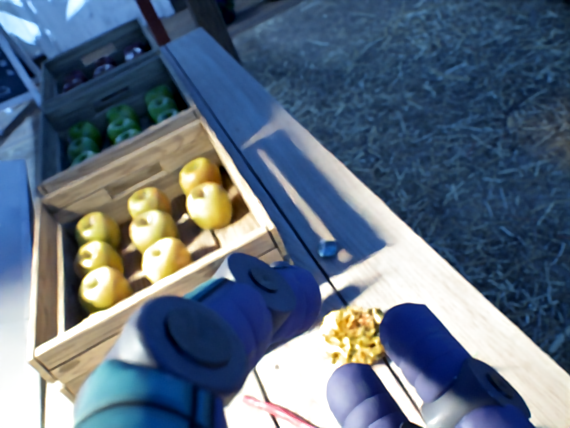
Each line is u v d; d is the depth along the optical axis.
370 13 3.346
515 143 1.959
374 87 2.640
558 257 1.534
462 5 2.955
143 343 0.051
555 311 1.415
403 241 0.777
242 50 3.680
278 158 1.074
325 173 0.976
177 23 4.706
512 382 0.572
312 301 0.087
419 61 2.670
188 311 0.058
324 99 2.735
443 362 0.082
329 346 0.646
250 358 0.064
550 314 1.413
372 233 0.813
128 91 1.478
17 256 1.150
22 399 0.822
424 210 1.862
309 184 0.968
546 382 0.561
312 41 3.355
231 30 4.058
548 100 2.077
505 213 1.723
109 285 0.823
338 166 0.978
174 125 1.074
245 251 0.697
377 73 2.736
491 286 1.536
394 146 2.210
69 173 1.054
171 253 0.824
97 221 0.973
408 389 0.606
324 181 0.958
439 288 0.693
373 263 0.765
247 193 0.775
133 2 4.853
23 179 1.472
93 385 0.051
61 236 1.009
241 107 1.314
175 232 0.931
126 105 1.377
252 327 0.067
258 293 0.072
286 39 3.539
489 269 1.582
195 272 0.687
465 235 1.712
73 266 0.977
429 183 1.959
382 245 0.786
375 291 0.726
